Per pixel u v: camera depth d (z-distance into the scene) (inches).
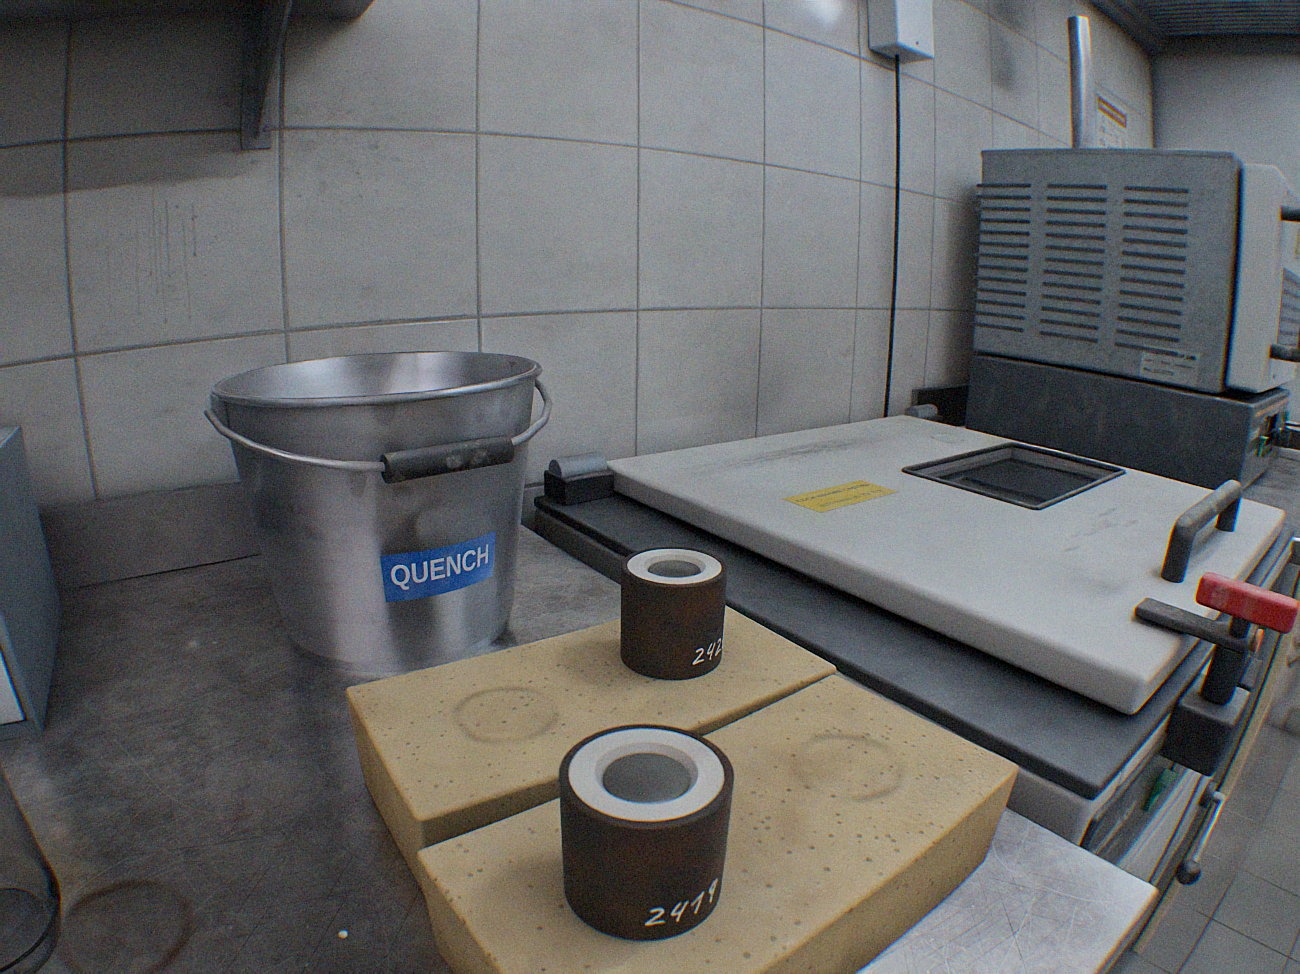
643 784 8.64
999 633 17.76
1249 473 33.90
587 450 34.93
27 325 20.76
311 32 23.33
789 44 35.27
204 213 23.32
